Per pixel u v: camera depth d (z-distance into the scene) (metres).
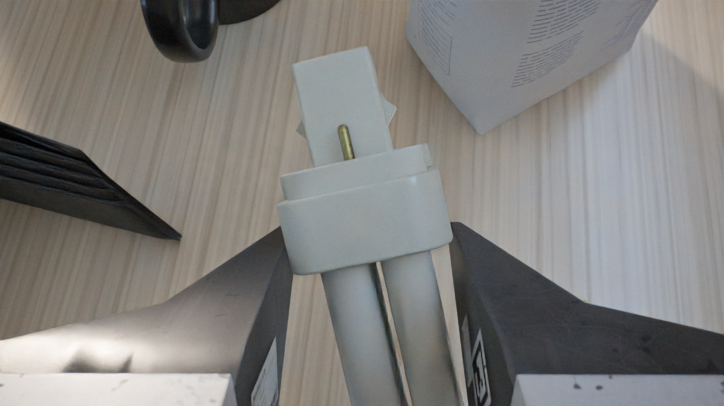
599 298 0.233
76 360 0.078
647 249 0.239
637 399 0.068
